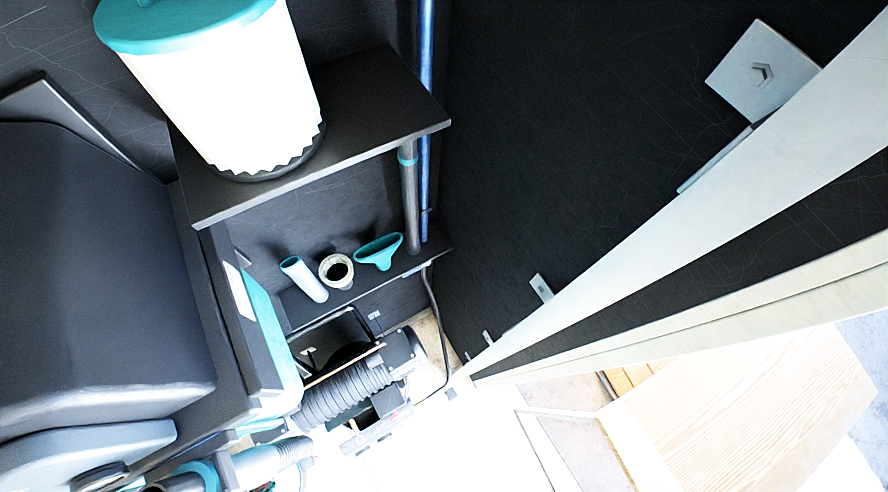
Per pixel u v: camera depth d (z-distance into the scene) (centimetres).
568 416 110.5
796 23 16.3
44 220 22.7
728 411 93.1
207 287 35.6
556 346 65.6
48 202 23.7
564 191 42.3
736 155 13.1
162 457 28.2
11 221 21.1
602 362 53.1
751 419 92.4
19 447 16.8
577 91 33.1
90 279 24.0
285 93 28.1
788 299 23.7
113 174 32.3
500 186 56.6
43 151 25.4
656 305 36.8
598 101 31.5
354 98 39.1
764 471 85.9
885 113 8.3
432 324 196.0
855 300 19.4
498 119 47.9
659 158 28.5
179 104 24.6
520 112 42.8
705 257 28.7
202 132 26.6
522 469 166.1
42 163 24.8
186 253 37.1
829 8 14.6
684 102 24.4
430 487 159.7
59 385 18.2
